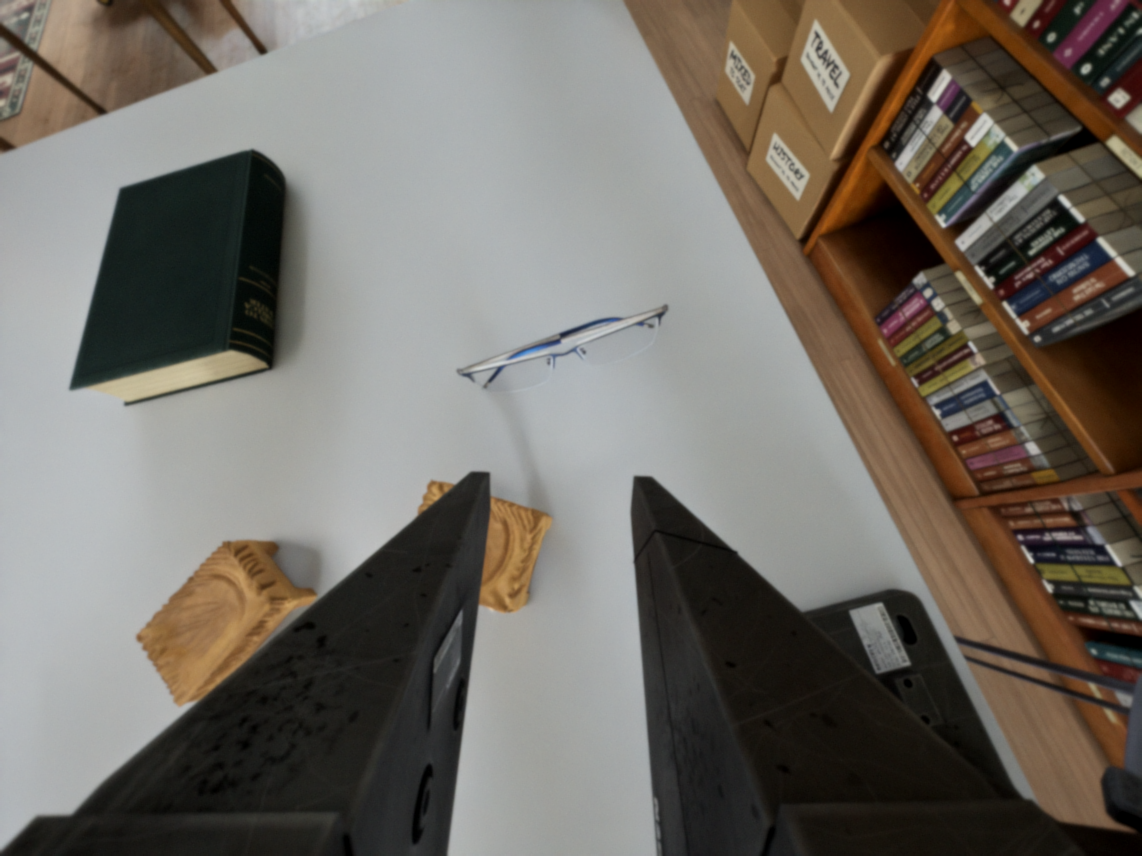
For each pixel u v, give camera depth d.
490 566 0.215
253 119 0.414
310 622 0.056
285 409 0.301
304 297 0.332
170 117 0.437
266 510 0.279
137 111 0.450
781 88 1.161
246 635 0.223
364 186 0.361
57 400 0.337
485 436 0.272
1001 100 0.713
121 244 0.330
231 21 2.225
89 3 2.545
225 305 0.292
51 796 0.242
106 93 2.191
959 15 0.710
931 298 0.914
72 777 0.244
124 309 0.306
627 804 0.201
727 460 0.244
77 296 0.372
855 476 0.231
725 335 0.268
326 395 0.300
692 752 0.057
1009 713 0.886
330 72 0.419
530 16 0.399
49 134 2.152
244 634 0.220
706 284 0.282
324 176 0.372
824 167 1.091
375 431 0.285
